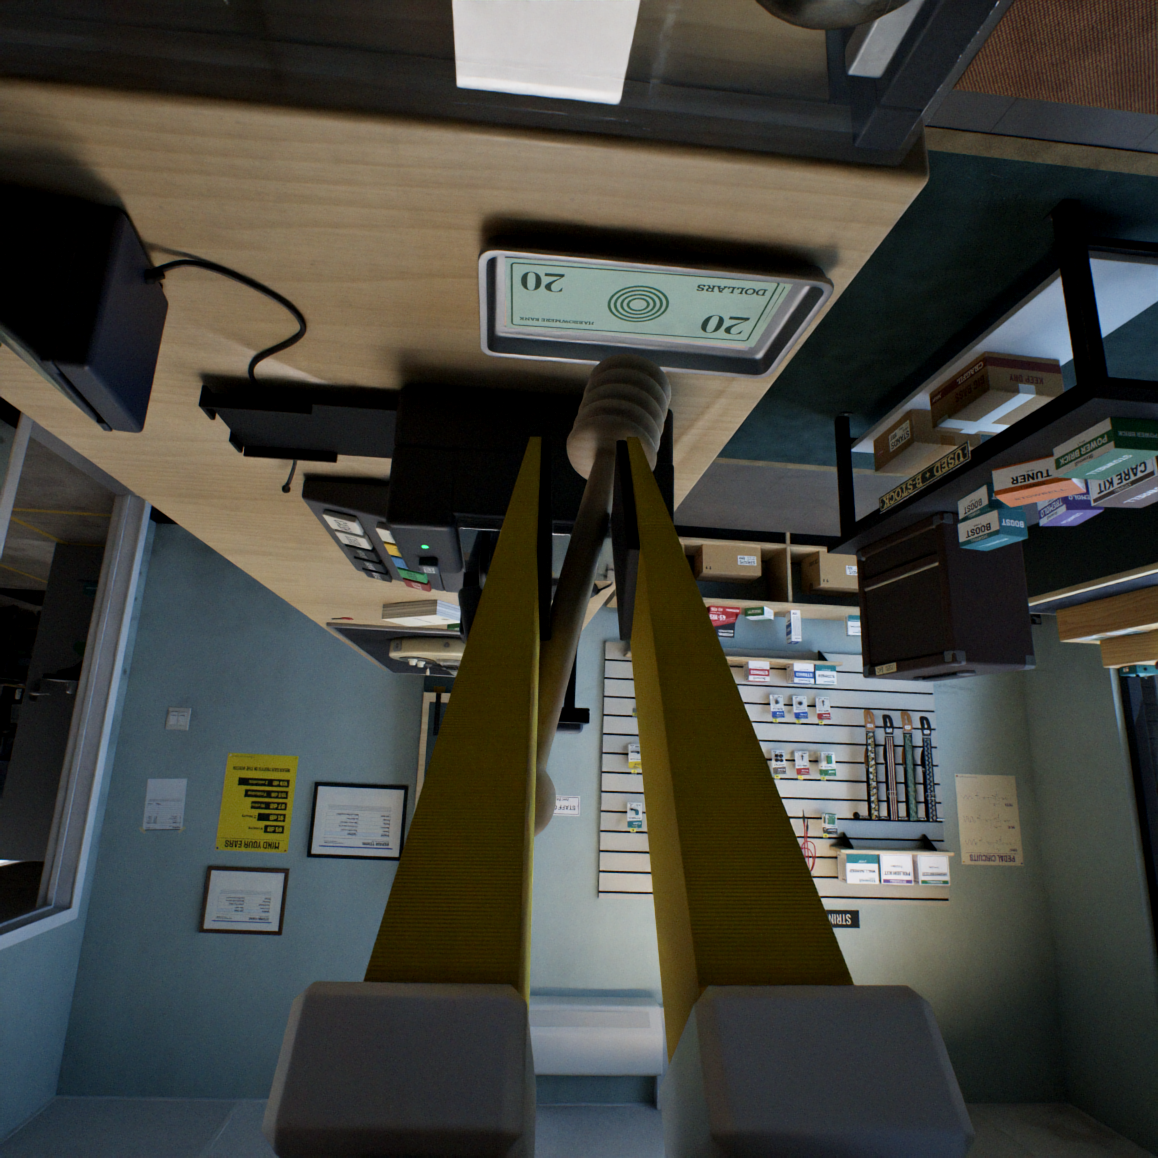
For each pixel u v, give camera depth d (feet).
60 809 11.008
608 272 1.276
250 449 2.050
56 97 0.990
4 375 1.792
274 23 1.030
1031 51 3.978
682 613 0.323
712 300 1.341
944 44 0.893
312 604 4.699
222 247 1.287
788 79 1.089
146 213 1.208
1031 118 4.404
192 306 1.470
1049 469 5.329
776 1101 0.175
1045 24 3.829
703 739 0.272
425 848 0.239
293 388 1.802
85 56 0.989
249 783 11.833
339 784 11.915
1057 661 12.665
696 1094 0.192
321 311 1.471
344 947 11.388
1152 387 4.721
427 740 11.869
